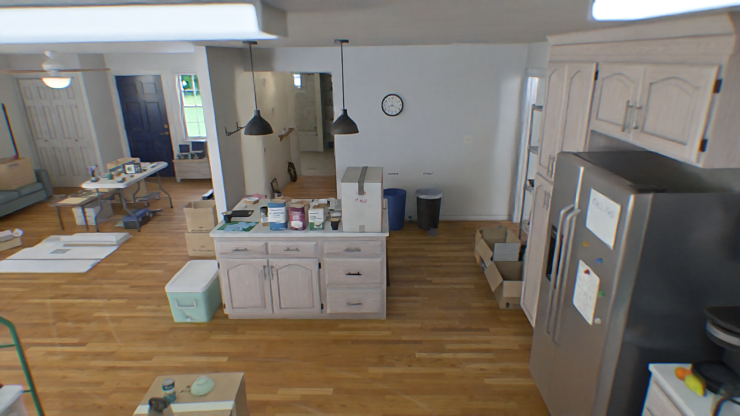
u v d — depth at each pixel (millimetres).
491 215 6180
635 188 1798
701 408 1737
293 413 2885
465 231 5825
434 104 5699
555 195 2598
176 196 7520
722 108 1615
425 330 3736
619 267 1910
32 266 4988
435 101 5686
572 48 2839
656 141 1937
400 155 5936
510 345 3525
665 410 1887
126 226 6076
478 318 3894
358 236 3557
